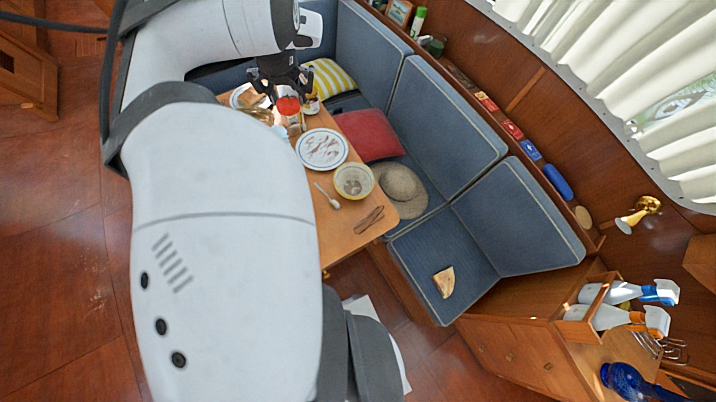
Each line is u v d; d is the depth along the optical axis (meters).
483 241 1.012
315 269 0.122
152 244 0.077
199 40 0.180
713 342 0.520
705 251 0.413
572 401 0.639
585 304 0.616
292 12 0.198
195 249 0.079
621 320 0.448
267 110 0.750
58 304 0.963
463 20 0.792
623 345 0.598
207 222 0.083
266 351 0.082
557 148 0.731
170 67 0.163
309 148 0.803
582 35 0.475
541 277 0.922
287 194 0.113
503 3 0.610
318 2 1.047
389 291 1.340
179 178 0.086
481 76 0.864
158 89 0.112
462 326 1.220
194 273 0.076
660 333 0.362
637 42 0.410
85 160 1.323
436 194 1.149
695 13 0.334
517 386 1.195
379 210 0.753
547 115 0.710
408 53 0.920
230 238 0.086
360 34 1.069
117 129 0.108
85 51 1.774
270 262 0.093
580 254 0.635
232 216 0.089
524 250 0.817
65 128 1.397
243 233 0.089
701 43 0.353
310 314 0.107
